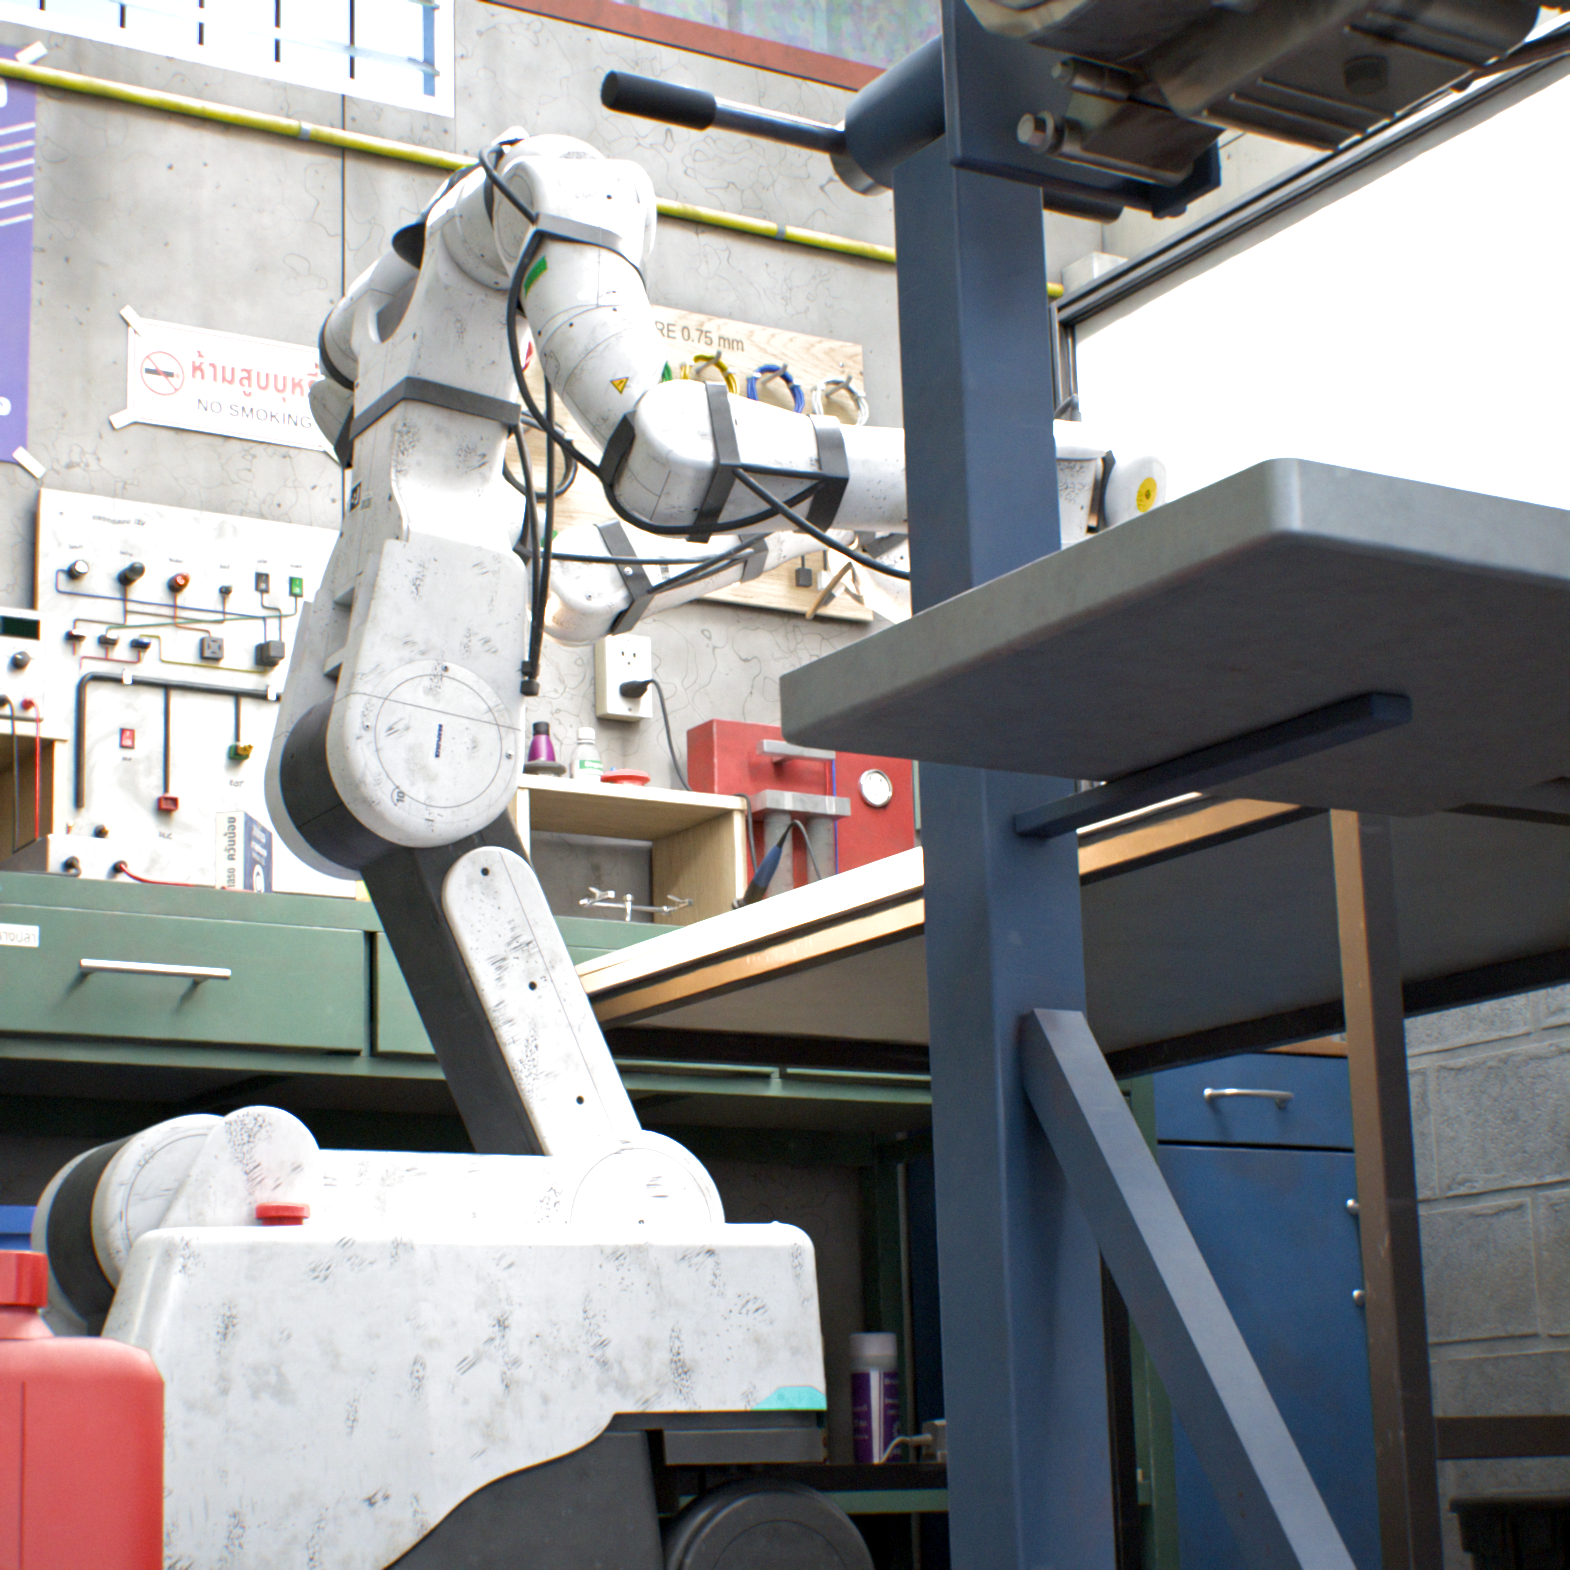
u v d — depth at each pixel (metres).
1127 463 2.493
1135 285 3.889
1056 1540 1.550
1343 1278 4.436
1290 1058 4.468
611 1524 2.266
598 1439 2.286
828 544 2.343
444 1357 2.261
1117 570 1.260
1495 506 1.237
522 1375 2.277
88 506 4.215
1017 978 1.608
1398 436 3.468
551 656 4.577
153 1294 2.259
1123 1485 3.668
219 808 4.224
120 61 4.411
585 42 4.833
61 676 4.145
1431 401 3.427
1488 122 3.387
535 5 4.803
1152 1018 3.502
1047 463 1.688
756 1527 2.341
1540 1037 4.283
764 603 4.759
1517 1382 4.258
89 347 4.297
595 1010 3.230
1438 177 3.448
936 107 1.724
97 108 4.377
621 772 4.329
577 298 2.416
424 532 2.558
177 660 4.236
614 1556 2.258
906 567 3.036
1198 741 1.487
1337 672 1.371
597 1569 2.249
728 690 4.725
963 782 1.637
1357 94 1.468
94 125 4.369
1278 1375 4.340
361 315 2.773
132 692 4.193
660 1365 2.318
